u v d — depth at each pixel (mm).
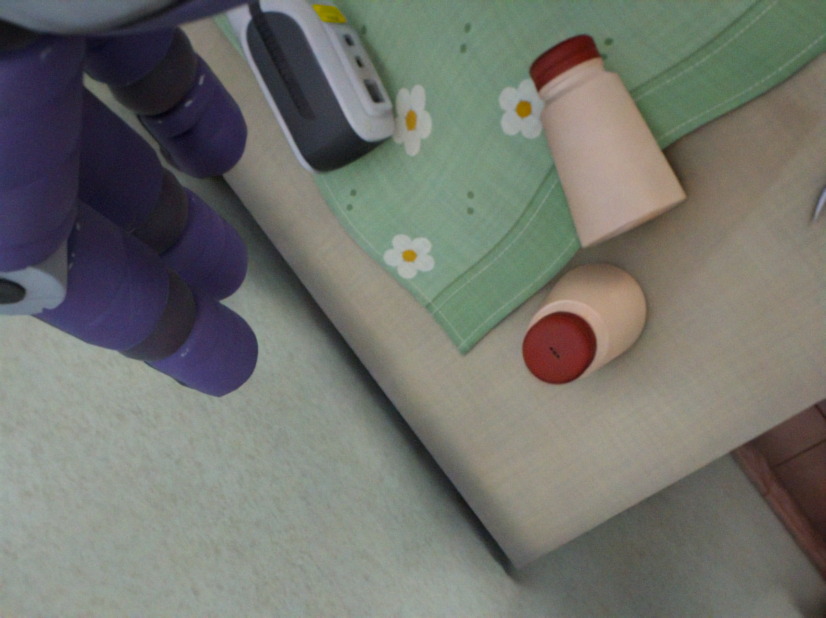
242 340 162
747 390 606
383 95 618
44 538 457
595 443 662
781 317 583
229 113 171
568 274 615
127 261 135
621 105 545
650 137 550
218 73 688
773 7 529
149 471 528
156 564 498
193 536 526
